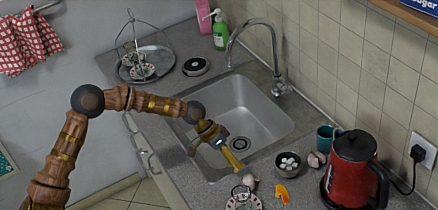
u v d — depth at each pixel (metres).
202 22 2.073
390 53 1.186
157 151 1.607
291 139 1.557
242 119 1.916
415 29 1.073
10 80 1.973
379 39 1.201
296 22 1.538
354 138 1.211
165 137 1.653
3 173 2.203
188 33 2.152
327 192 1.324
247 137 1.835
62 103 2.164
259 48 1.887
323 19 1.390
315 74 1.572
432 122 1.156
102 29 2.057
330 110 1.586
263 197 1.400
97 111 1.191
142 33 2.171
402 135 1.287
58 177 1.162
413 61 1.124
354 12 1.245
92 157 2.436
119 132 2.434
